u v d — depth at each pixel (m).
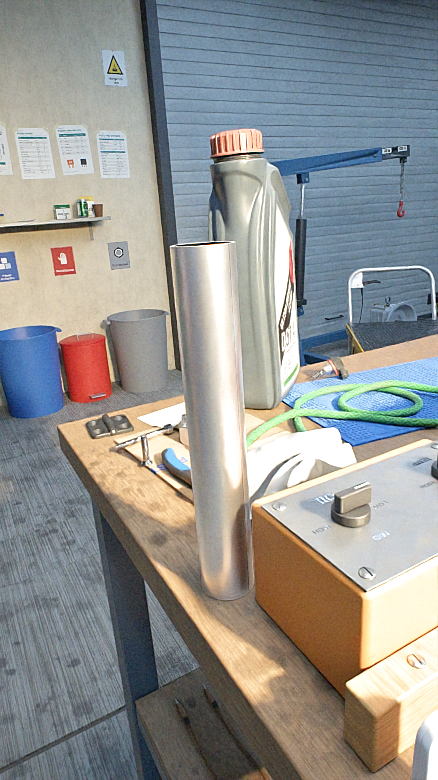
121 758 1.181
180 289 0.308
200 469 0.344
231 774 0.705
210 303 0.304
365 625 0.260
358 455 0.578
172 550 0.436
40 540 2.022
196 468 0.347
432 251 5.154
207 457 0.338
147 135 3.607
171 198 3.709
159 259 3.881
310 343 4.121
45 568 1.855
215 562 0.365
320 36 3.962
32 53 3.151
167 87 3.509
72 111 3.339
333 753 0.265
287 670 0.315
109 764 1.170
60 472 2.567
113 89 3.424
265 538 0.333
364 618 0.259
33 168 3.313
